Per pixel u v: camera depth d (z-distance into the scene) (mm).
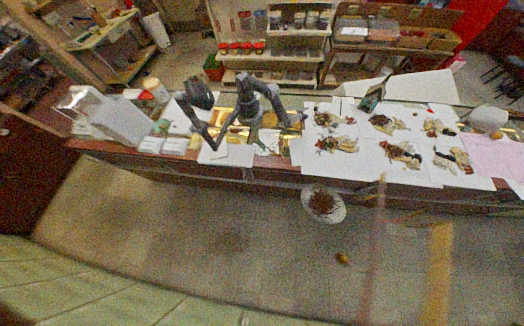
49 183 1676
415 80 1181
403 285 1144
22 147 1418
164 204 1613
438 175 657
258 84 585
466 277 1112
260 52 1981
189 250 1385
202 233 1452
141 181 1764
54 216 1609
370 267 204
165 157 809
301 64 2278
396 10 1518
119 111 696
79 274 1057
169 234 1463
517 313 928
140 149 817
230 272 1284
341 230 1385
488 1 1169
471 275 1113
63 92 2884
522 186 590
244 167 739
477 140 723
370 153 737
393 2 2415
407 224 1360
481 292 1045
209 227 1475
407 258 1232
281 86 2367
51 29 1765
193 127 499
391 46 1628
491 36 2346
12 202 1353
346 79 2232
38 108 2706
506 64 2318
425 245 1264
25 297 655
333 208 628
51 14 1661
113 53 2663
